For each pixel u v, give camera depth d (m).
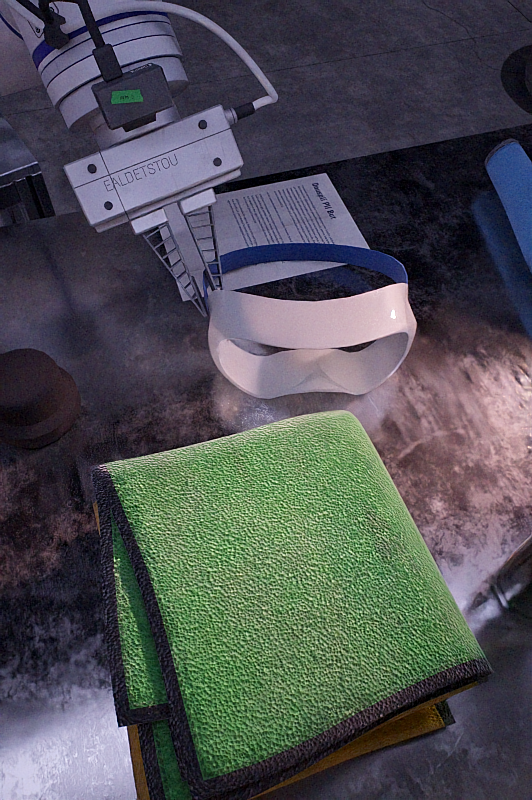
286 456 0.393
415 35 2.508
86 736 0.355
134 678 0.302
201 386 0.489
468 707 0.366
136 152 0.445
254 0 2.654
